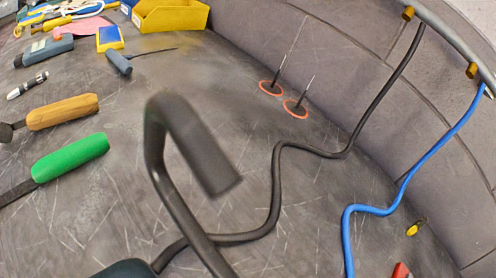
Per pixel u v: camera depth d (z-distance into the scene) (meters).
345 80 0.396
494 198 0.160
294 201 0.241
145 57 0.367
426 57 0.245
